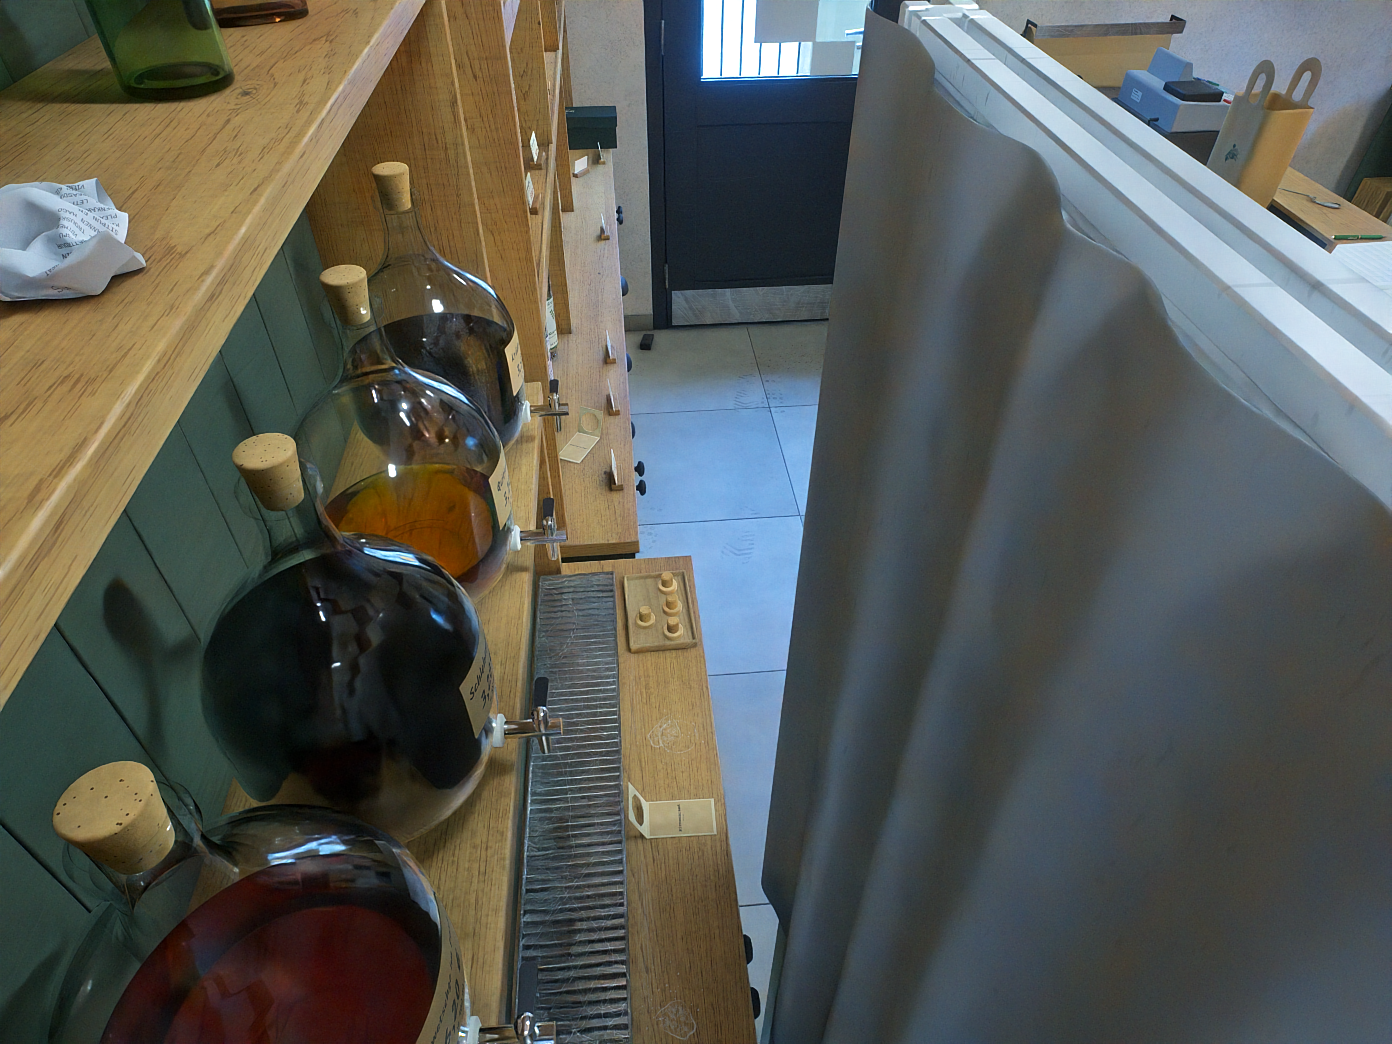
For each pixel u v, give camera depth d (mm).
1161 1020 226
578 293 2108
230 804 709
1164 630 224
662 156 3152
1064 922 298
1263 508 190
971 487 372
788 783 897
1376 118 3315
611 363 1868
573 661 1248
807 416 3145
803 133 3159
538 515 1307
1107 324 252
